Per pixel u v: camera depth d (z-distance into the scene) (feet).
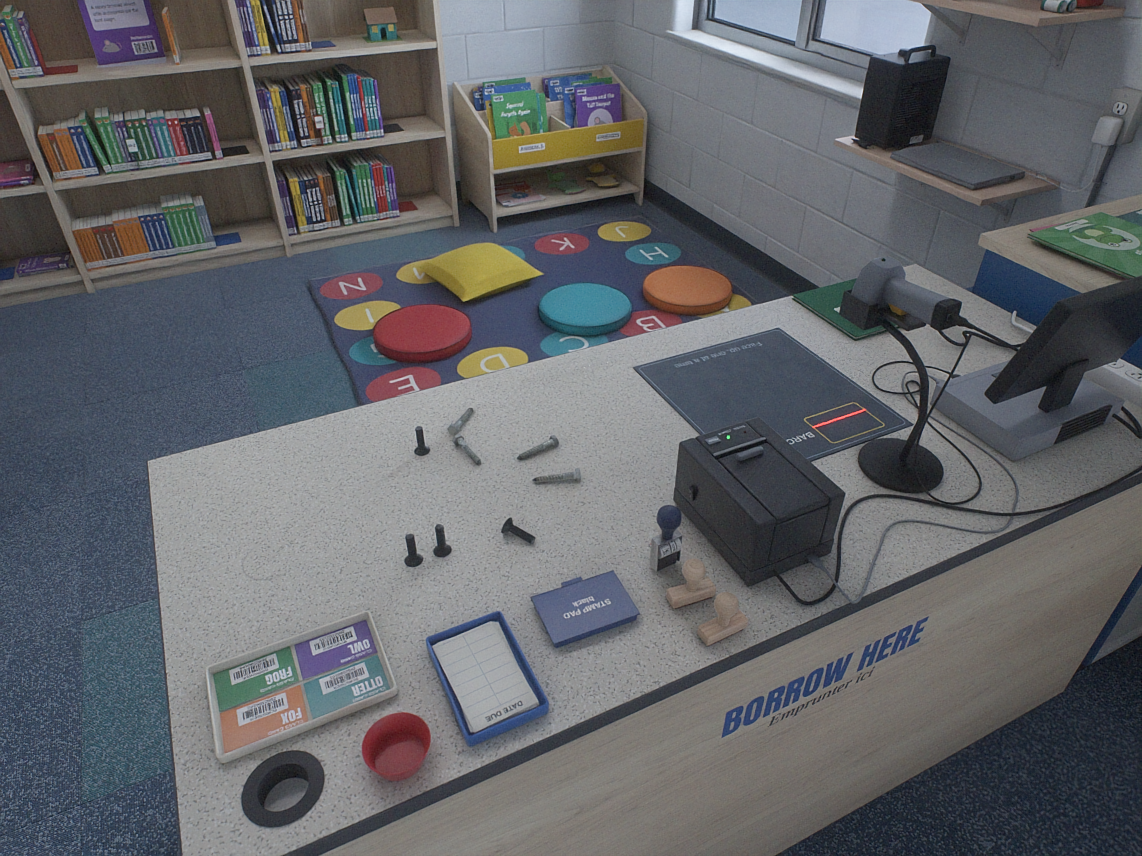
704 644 3.089
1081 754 5.361
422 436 3.982
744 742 3.627
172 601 3.252
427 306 10.029
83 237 10.356
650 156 13.050
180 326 9.970
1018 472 3.933
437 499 3.757
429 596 3.278
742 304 10.428
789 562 3.354
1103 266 4.972
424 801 2.623
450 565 3.418
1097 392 4.248
